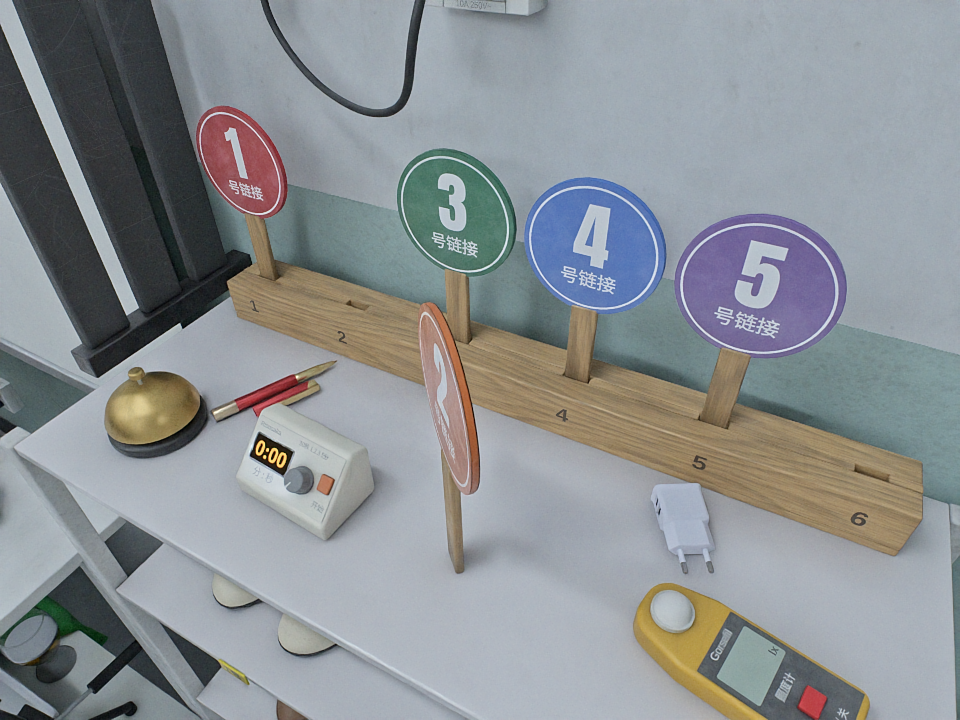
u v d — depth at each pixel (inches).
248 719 34.37
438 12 19.40
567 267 19.03
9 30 24.65
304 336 25.91
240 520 19.27
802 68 15.68
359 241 26.88
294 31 22.32
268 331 26.70
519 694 15.27
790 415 21.68
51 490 23.51
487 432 22.09
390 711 23.75
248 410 23.00
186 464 21.01
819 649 16.01
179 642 56.00
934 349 18.04
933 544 18.37
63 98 21.36
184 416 21.35
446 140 21.97
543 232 18.72
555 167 20.58
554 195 17.82
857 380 19.75
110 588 27.53
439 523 19.16
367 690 24.36
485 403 22.83
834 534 18.63
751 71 16.28
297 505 18.59
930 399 18.95
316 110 23.94
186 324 38.28
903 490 17.60
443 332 12.34
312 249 28.64
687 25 16.37
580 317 19.83
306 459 18.73
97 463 21.05
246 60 24.14
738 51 16.15
